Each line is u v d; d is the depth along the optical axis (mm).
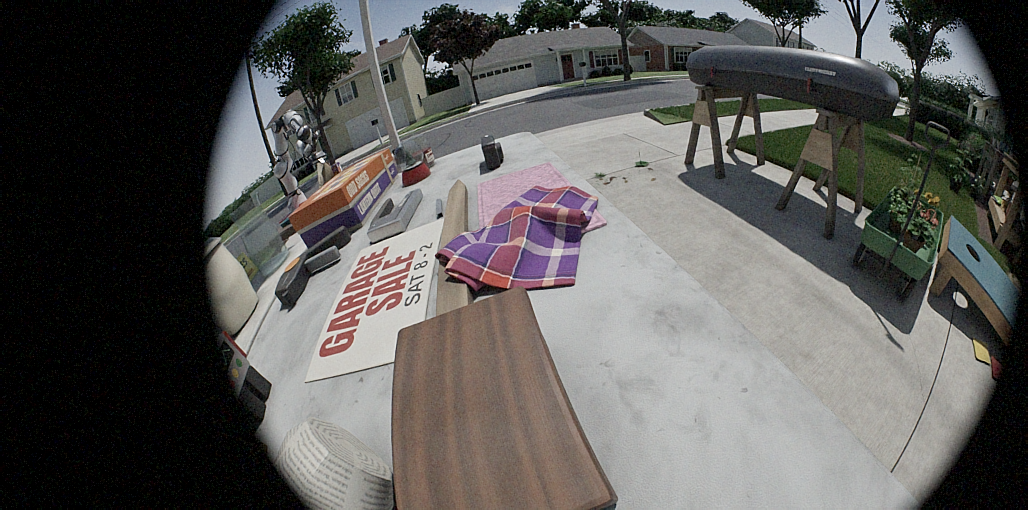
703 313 234
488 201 466
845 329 880
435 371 124
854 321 897
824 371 764
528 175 548
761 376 174
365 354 204
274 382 140
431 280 303
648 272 286
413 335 145
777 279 1191
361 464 80
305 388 152
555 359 210
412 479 71
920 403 486
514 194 476
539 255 316
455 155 843
